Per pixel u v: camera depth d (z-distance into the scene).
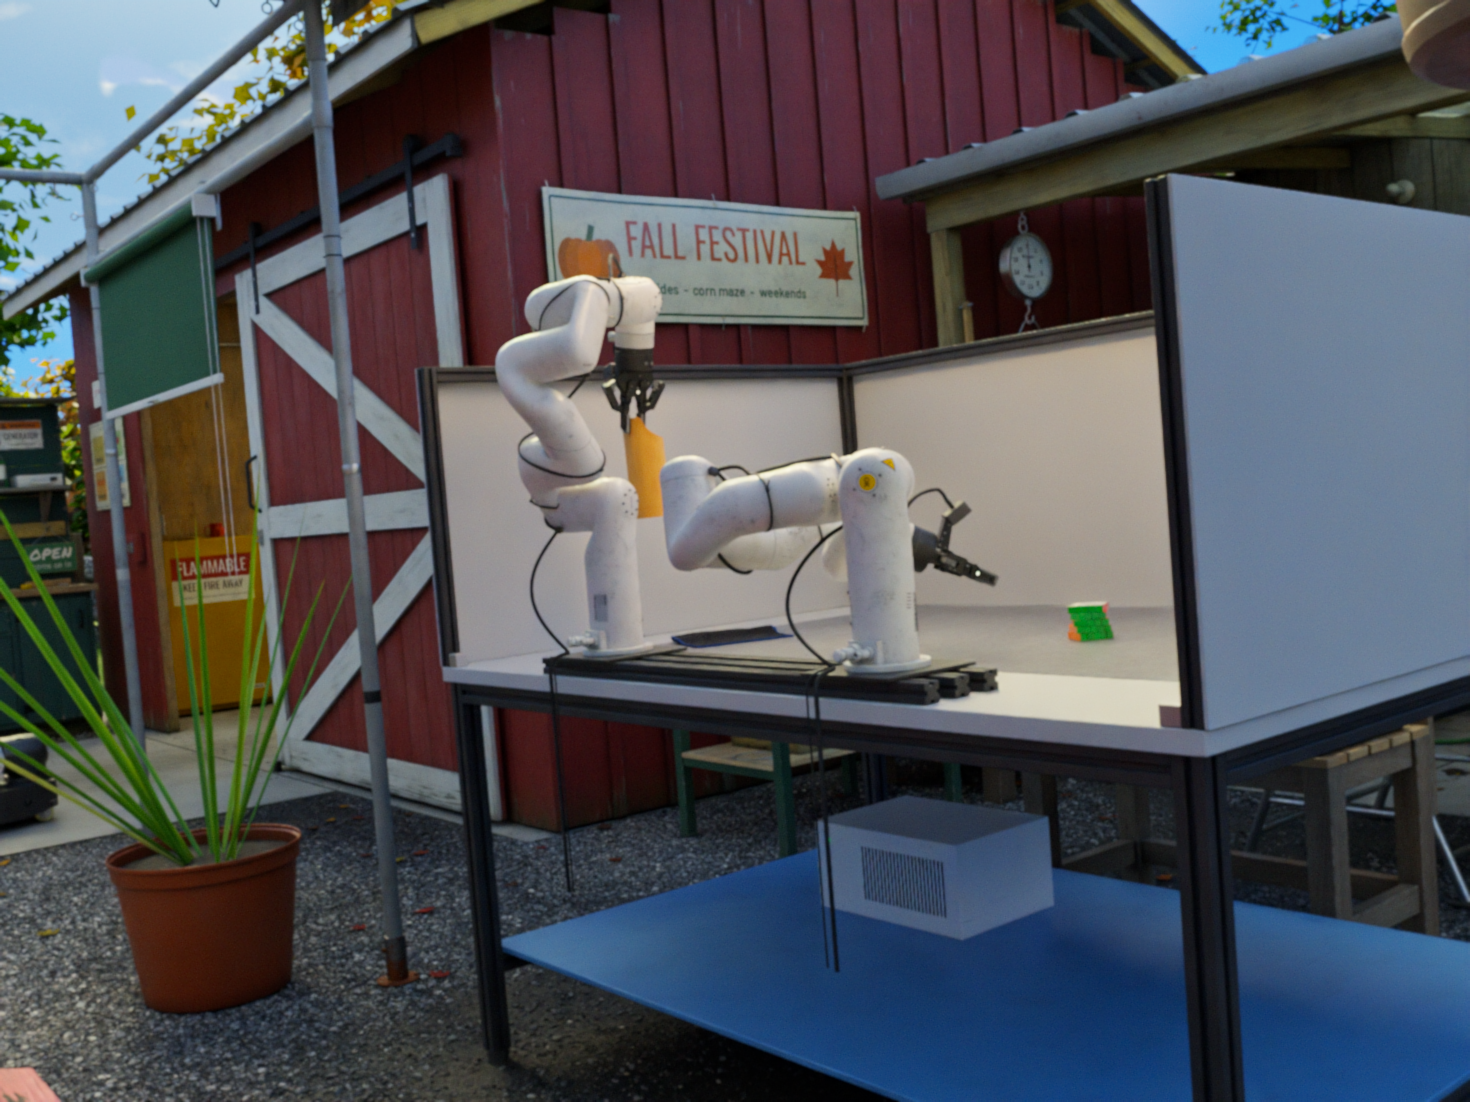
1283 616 1.687
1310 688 1.722
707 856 4.539
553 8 5.056
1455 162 6.477
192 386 4.234
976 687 2.021
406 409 5.511
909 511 3.560
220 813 5.863
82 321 9.052
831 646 2.756
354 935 3.962
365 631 3.486
